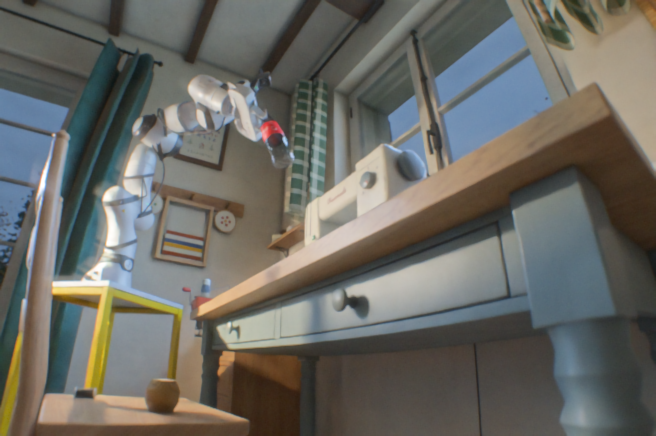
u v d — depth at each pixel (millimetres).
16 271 1439
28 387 424
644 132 646
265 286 703
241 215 2172
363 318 519
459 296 379
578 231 256
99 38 2001
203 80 986
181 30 2146
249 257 2130
